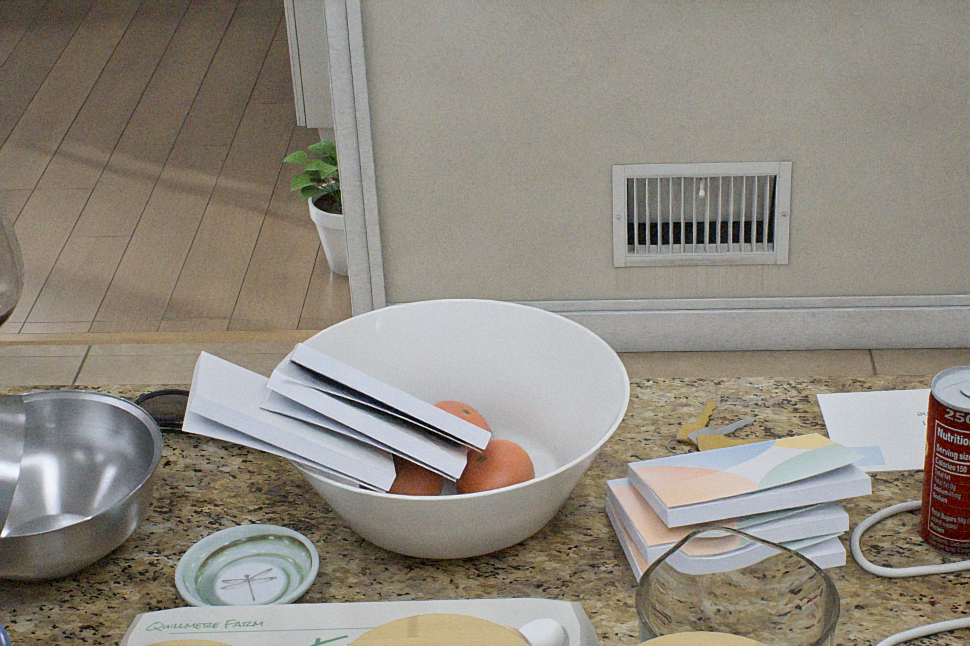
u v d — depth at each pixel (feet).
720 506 4.038
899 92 9.858
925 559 4.173
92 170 13.114
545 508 4.120
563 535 4.308
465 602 3.754
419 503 3.929
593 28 9.762
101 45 15.120
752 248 10.374
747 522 4.092
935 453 4.075
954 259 10.342
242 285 11.608
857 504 4.358
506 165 10.188
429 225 10.400
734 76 9.858
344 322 4.551
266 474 4.573
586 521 4.349
